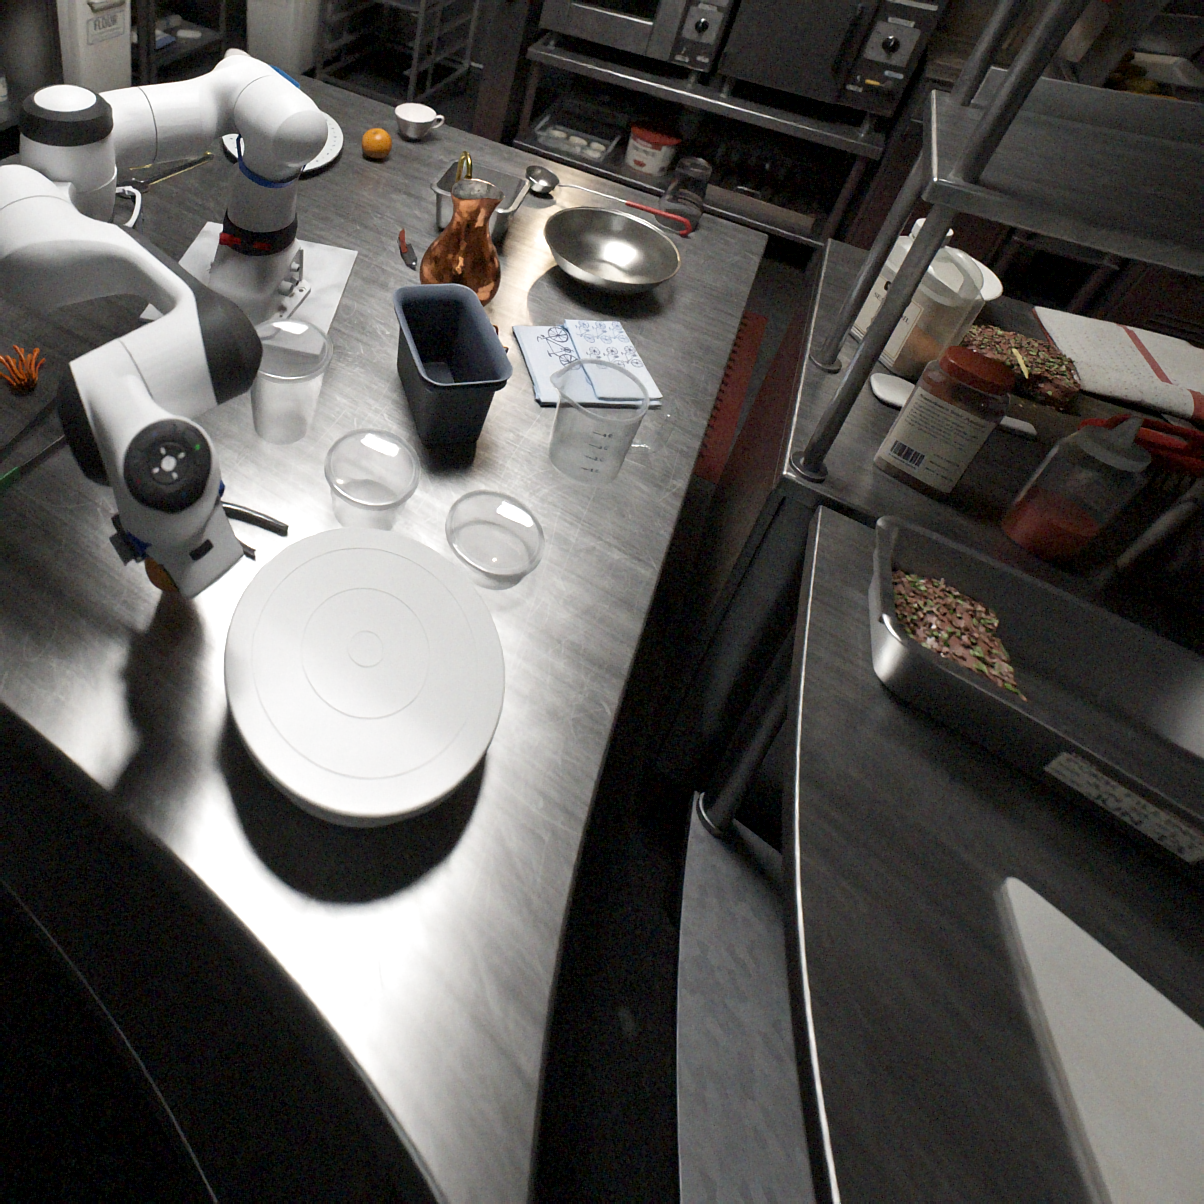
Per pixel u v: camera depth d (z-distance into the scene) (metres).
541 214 1.769
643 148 3.384
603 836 1.576
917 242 0.987
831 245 1.716
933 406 1.118
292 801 0.787
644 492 1.158
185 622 0.928
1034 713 0.831
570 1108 1.349
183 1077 1.139
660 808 1.626
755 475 1.421
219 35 4.282
